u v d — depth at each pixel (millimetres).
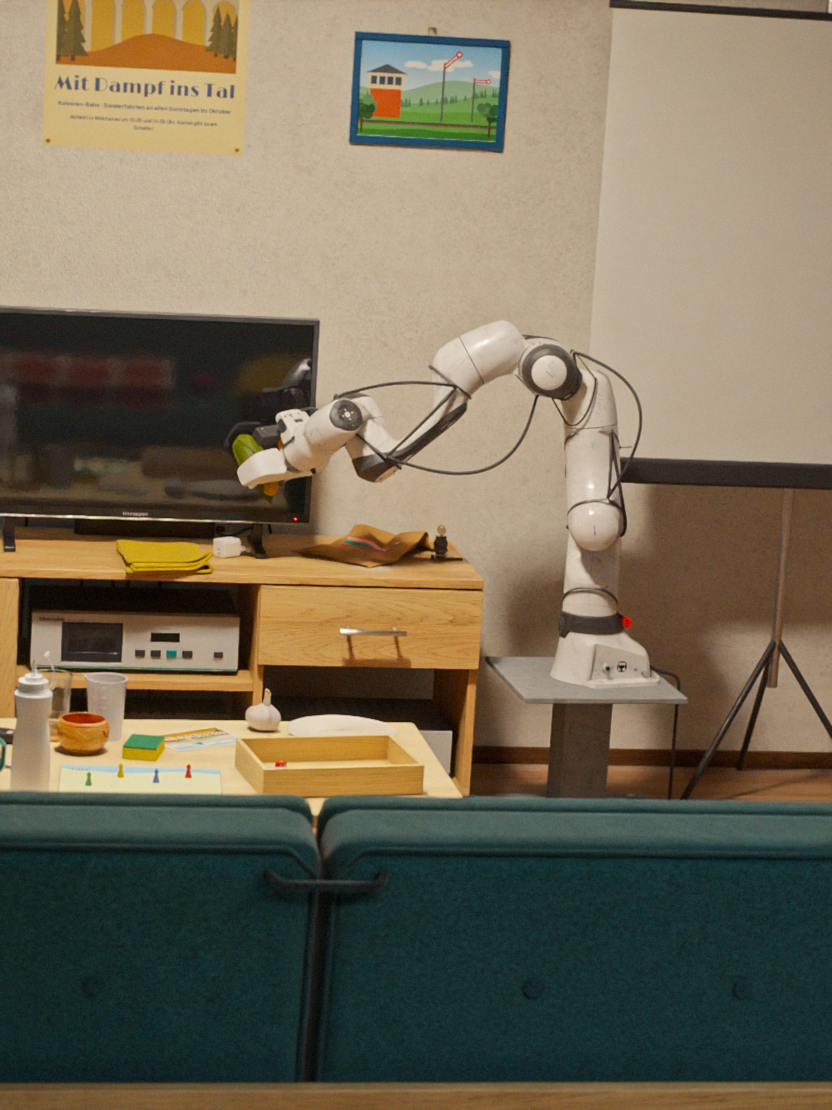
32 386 5895
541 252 6238
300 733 4951
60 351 5889
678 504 6405
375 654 5868
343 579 5835
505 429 6309
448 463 6306
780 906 2994
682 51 5925
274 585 5821
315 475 6266
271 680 6348
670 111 5947
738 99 5963
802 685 6251
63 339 5884
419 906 2934
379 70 6096
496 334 5746
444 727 6034
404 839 2931
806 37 5958
